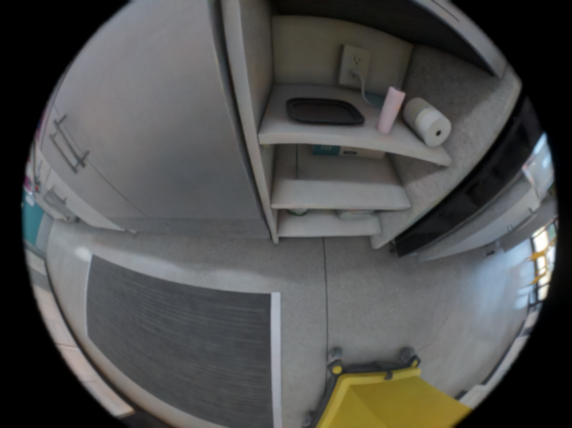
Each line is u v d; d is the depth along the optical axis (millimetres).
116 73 51
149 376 258
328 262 581
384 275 544
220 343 420
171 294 495
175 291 503
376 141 202
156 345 364
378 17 89
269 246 614
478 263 499
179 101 125
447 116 181
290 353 416
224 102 139
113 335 308
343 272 560
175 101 124
